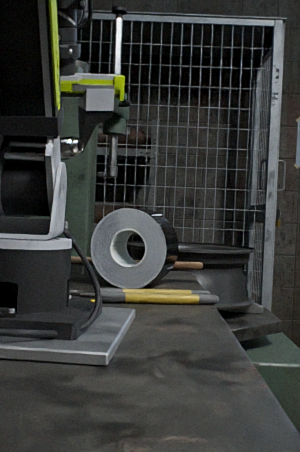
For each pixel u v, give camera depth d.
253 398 0.377
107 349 0.449
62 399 0.359
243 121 3.389
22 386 0.381
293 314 3.407
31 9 0.479
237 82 3.385
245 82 3.384
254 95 3.313
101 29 2.711
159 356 0.477
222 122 3.391
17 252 0.502
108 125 2.117
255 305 1.735
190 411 0.347
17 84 0.520
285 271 3.403
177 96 3.390
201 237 3.405
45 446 0.287
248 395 0.383
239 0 3.375
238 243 3.403
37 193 0.540
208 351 0.502
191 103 3.390
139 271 0.885
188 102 3.390
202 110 3.390
